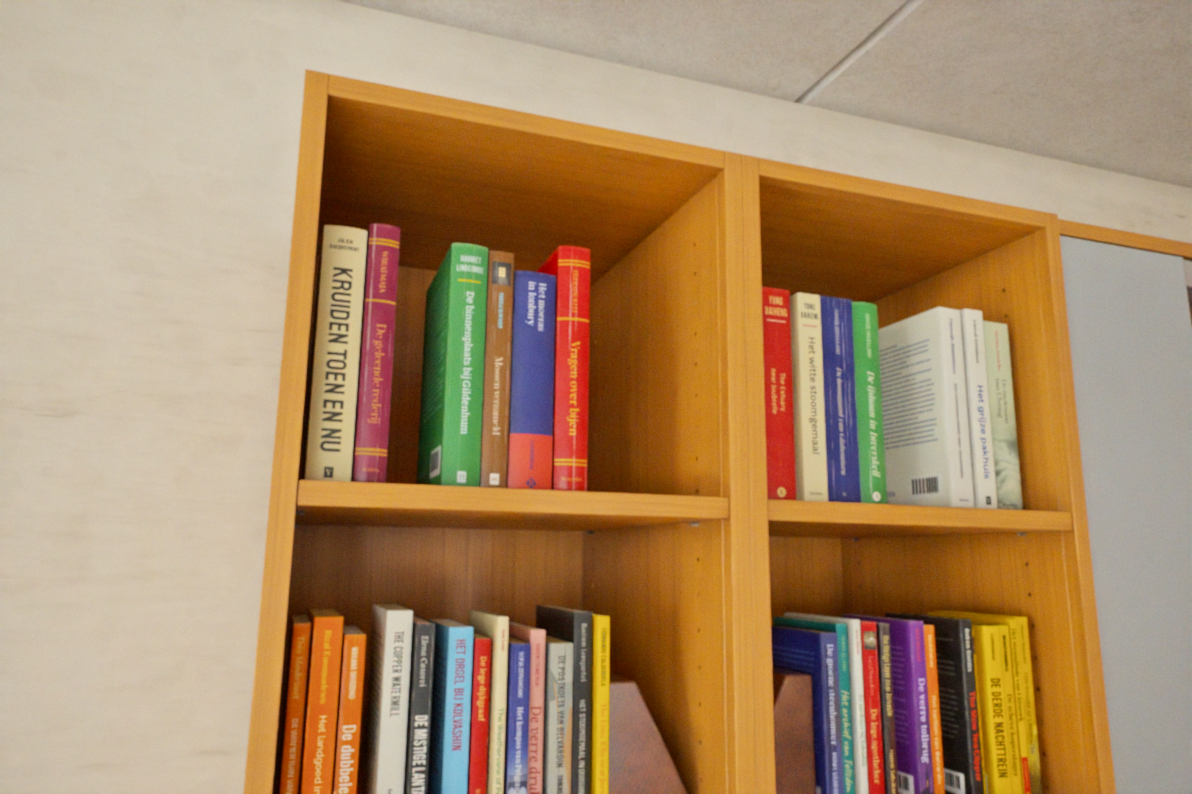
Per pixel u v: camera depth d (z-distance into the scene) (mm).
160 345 1026
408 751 691
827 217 946
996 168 1555
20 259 992
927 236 997
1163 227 1681
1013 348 998
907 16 1198
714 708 769
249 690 993
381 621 738
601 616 774
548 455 782
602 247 1044
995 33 1235
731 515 767
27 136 1017
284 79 1135
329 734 668
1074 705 888
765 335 879
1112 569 919
